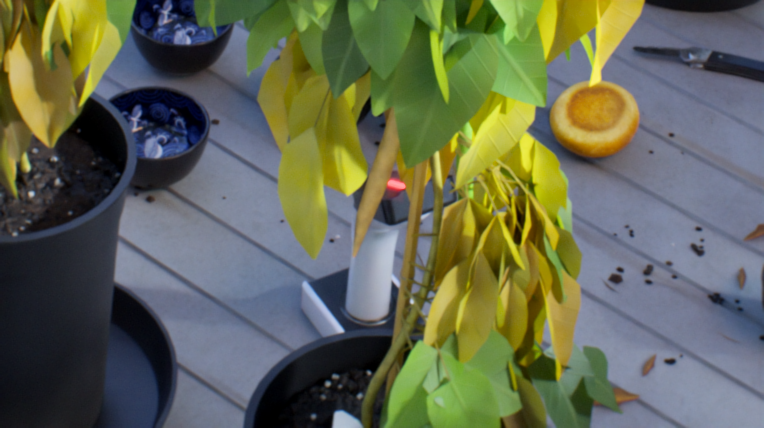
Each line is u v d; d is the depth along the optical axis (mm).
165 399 1405
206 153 1642
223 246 1559
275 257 1558
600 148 1652
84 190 1290
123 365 1448
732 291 1570
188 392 1439
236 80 1720
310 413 1158
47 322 1282
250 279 1533
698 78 1779
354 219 1423
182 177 1588
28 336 1284
